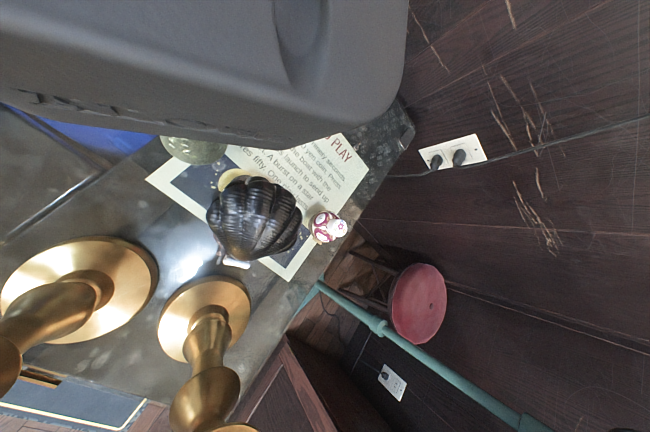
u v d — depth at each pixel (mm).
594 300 515
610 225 357
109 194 181
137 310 176
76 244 158
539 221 432
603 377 535
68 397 221
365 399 829
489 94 313
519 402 597
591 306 537
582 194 345
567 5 214
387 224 856
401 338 447
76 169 171
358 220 1008
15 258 154
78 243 159
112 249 168
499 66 282
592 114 266
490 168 405
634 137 260
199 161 203
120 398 243
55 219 164
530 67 266
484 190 452
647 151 263
